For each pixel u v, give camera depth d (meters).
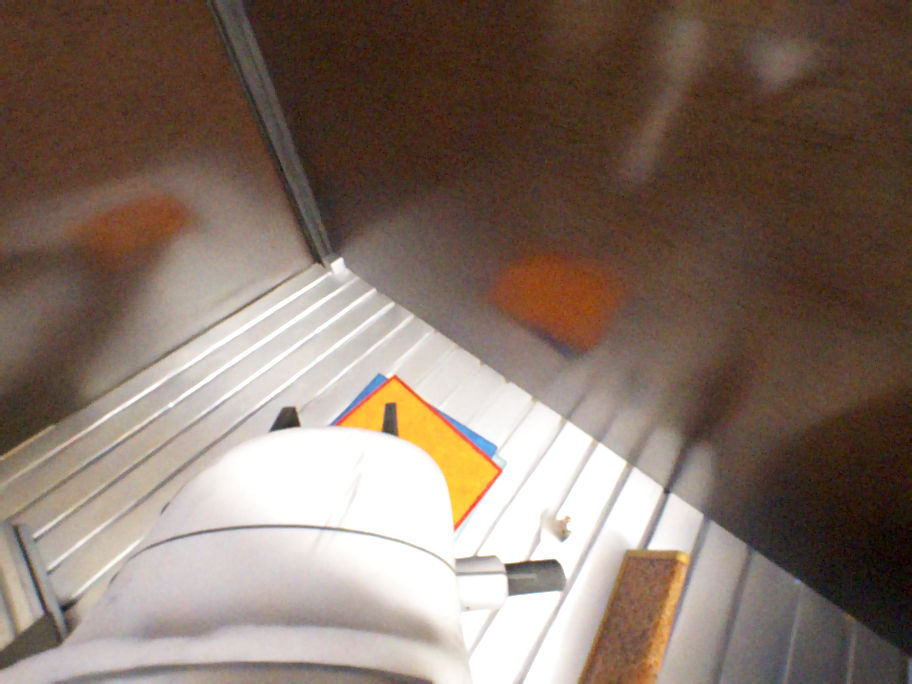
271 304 0.598
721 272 0.222
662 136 0.196
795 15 0.139
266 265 0.583
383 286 0.595
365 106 0.341
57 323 0.406
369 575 0.058
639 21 0.172
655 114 0.192
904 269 0.165
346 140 0.397
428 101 0.288
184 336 0.538
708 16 0.155
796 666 0.323
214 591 0.052
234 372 0.514
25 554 0.359
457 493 0.409
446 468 0.426
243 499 0.067
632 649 0.281
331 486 0.071
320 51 0.333
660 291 0.259
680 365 0.290
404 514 0.072
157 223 0.431
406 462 0.085
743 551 0.381
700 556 0.378
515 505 0.408
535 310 0.369
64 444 0.444
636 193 0.226
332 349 0.543
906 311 0.174
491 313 0.429
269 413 0.475
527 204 0.289
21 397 0.417
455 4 0.224
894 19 0.125
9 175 0.319
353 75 0.325
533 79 0.222
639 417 0.368
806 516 0.303
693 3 0.156
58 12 0.292
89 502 0.411
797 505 0.302
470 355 0.538
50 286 0.384
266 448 0.080
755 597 0.356
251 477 0.072
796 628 0.340
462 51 0.241
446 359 0.547
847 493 0.262
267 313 0.586
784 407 0.252
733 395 0.274
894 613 0.306
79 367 0.448
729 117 0.173
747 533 0.372
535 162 0.259
